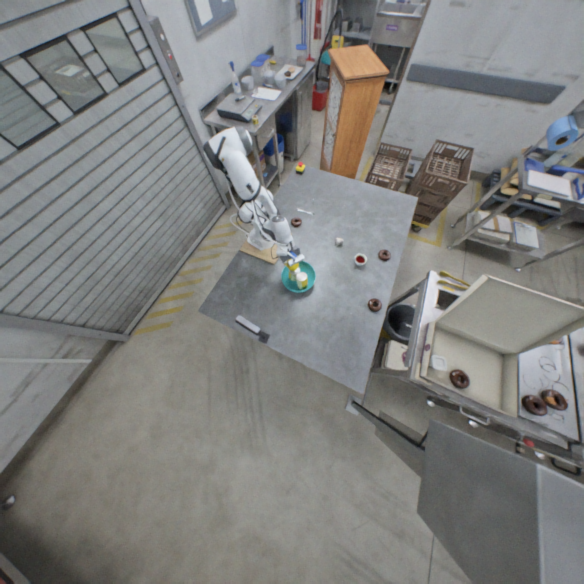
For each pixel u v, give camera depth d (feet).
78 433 5.268
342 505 4.570
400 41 10.087
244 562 4.239
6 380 4.145
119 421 5.358
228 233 7.923
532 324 2.680
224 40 5.763
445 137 7.999
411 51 6.477
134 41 3.896
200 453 5.030
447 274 3.705
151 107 4.582
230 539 4.386
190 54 5.066
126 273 5.495
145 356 6.042
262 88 6.726
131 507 4.641
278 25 7.513
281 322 3.830
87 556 4.330
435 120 7.686
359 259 4.211
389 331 4.915
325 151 6.452
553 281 6.740
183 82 5.161
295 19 8.277
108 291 5.227
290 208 5.044
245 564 4.226
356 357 3.535
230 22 5.727
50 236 3.831
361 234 4.653
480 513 1.434
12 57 2.813
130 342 6.229
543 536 1.111
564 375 2.981
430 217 6.833
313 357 3.552
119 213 4.780
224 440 5.129
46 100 3.201
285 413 5.344
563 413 2.785
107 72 3.723
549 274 6.851
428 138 8.258
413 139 8.504
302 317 3.861
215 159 2.457
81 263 4.452
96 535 4.462
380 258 4.322
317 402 5.432
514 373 2.900
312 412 5.338
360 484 4.713
